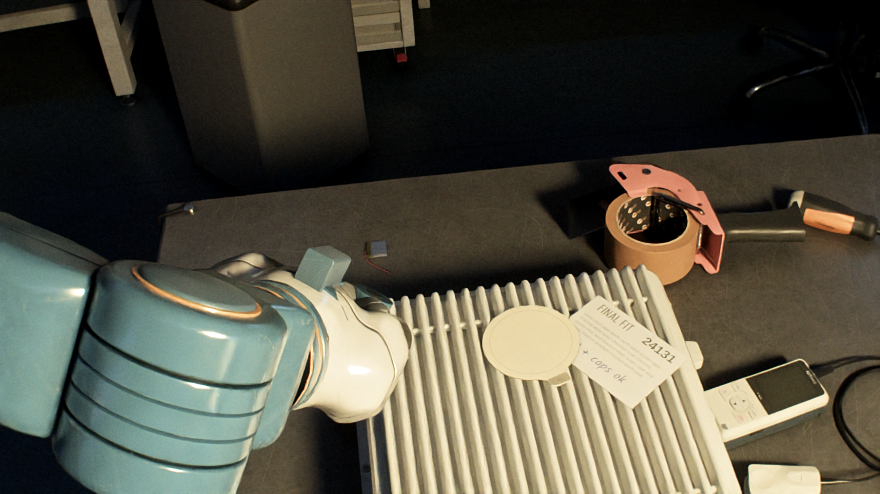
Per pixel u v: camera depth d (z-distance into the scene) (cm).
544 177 113.0
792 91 268.4
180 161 260.1
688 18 300.7
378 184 113.8
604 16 303.6
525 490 70.8
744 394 84.3
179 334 28.2
